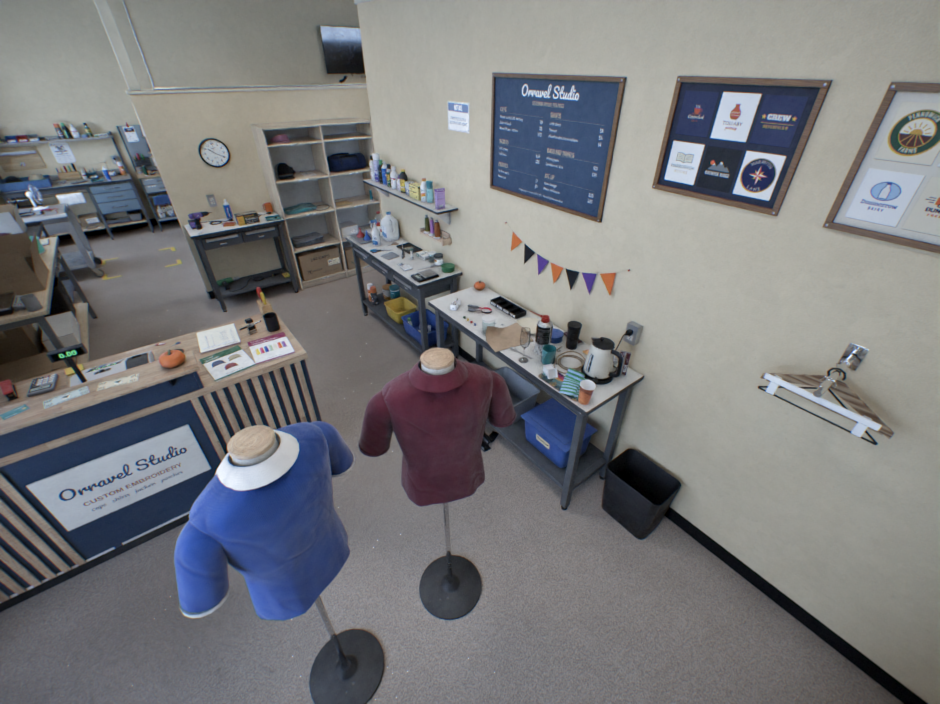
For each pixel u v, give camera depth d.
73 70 5.933
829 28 1.344
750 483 2.109
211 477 2.526
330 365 3.938
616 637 2.089
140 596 2.233
